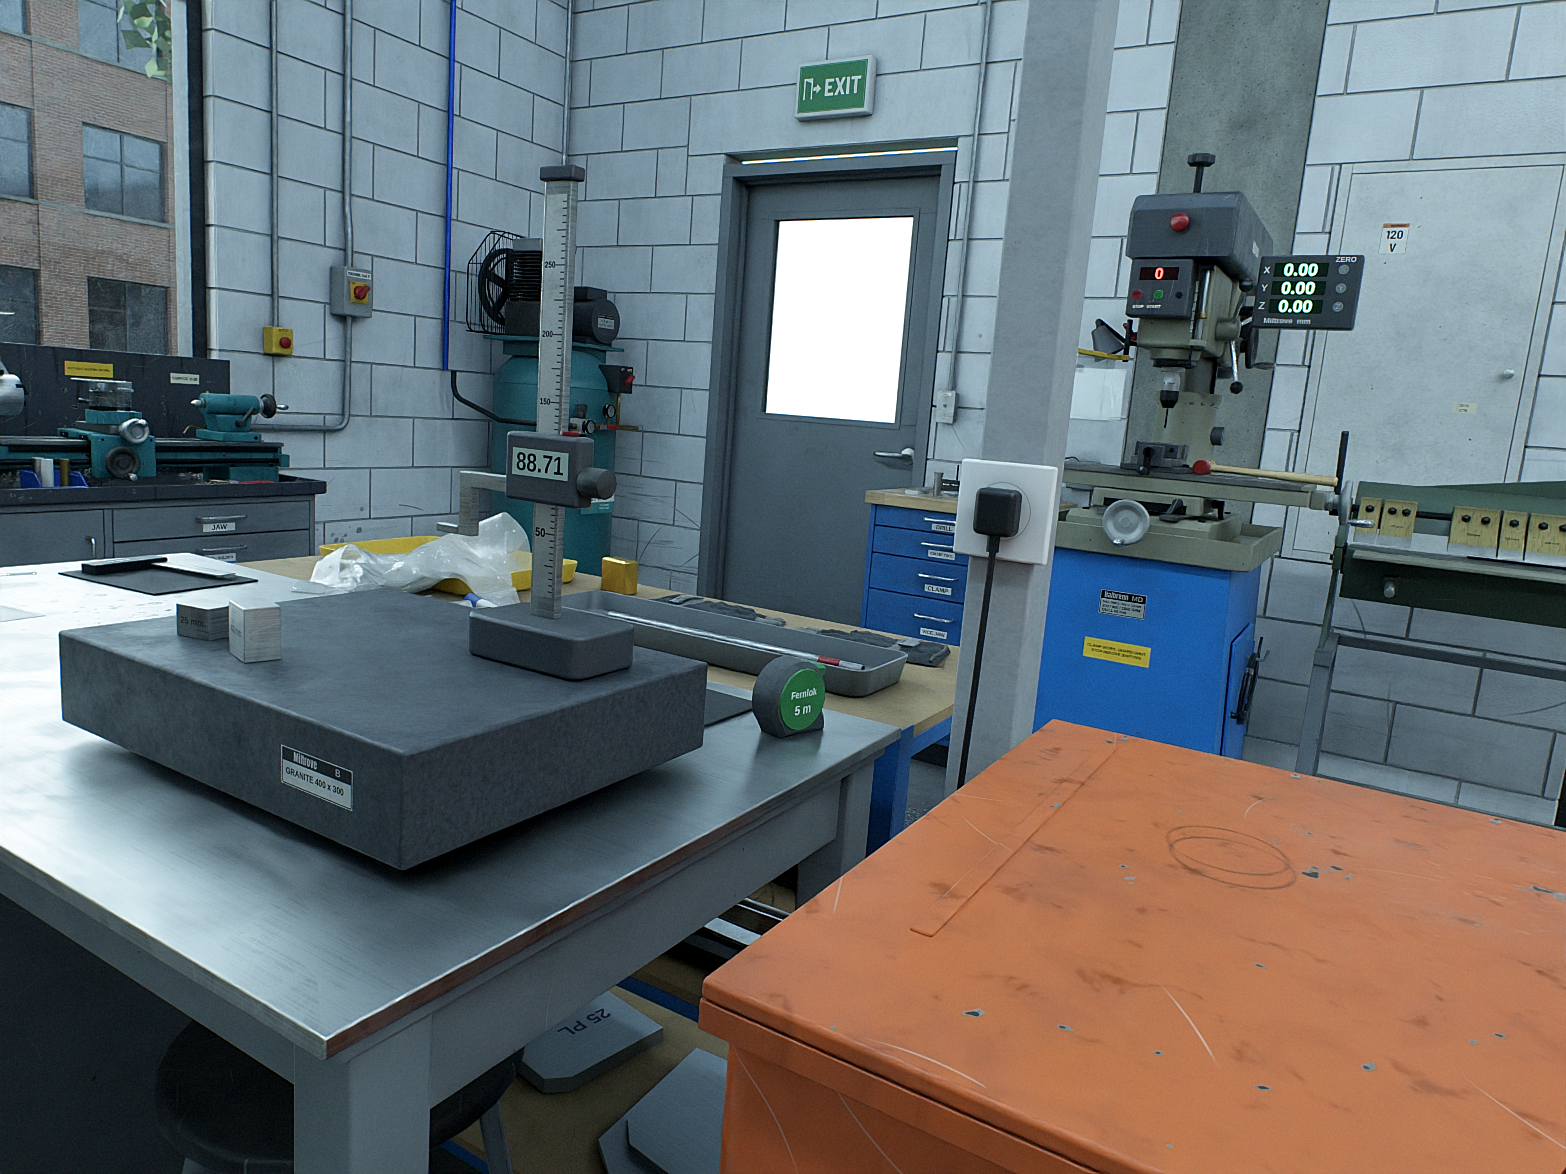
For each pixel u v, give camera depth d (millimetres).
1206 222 2411
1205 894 554
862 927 490
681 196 4345
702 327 4348
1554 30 2796
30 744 776
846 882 536
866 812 992
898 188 3938
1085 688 2581
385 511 4076
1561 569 2559
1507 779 3023
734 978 438
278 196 3514
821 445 4226
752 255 4307
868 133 3868
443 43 3984
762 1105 434
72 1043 1132
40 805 673
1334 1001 456
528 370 4047
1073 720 2606
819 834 933
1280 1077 399
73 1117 1145
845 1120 413
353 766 607
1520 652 2975
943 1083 382
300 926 551
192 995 584
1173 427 2789
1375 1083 399
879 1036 405
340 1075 507
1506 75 2865
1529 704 2977
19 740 782
